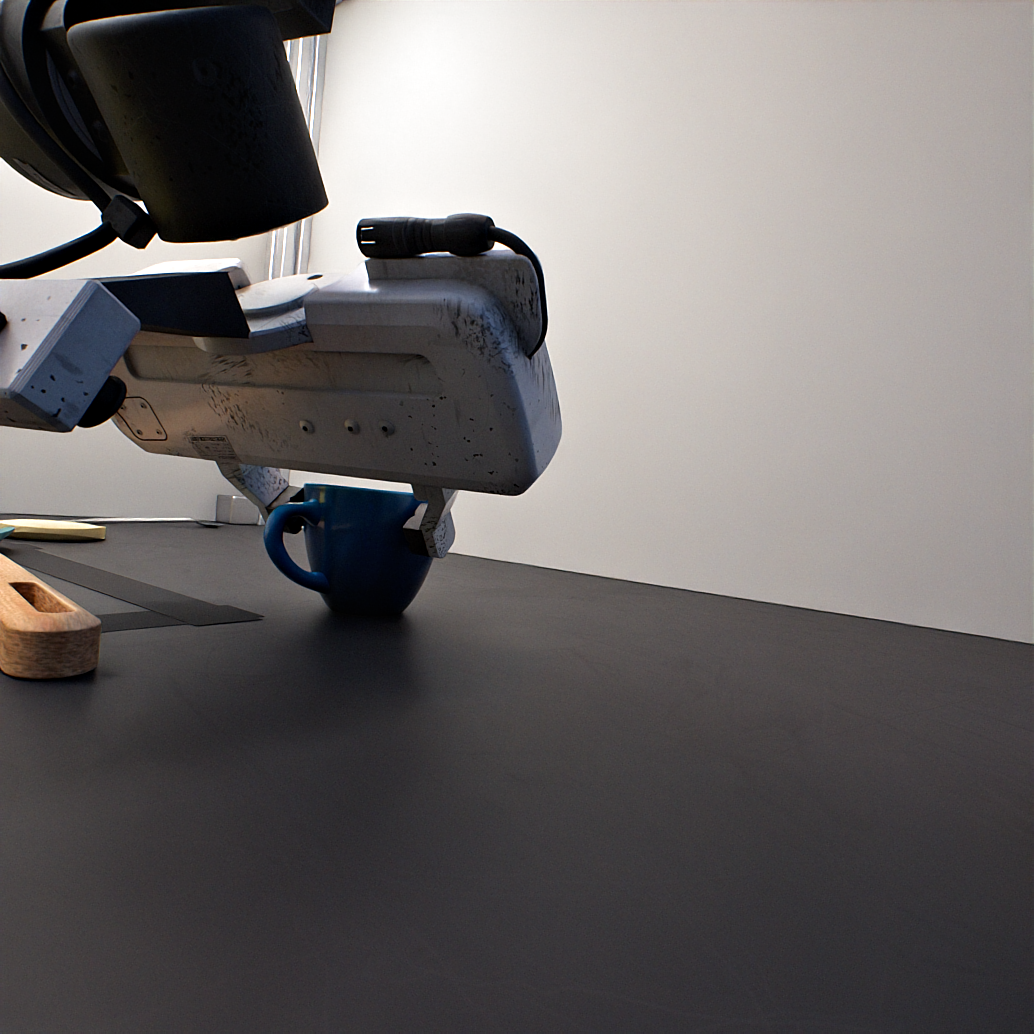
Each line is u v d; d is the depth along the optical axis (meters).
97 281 0.151
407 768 0.134
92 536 0.470
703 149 0.547
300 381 0.228
